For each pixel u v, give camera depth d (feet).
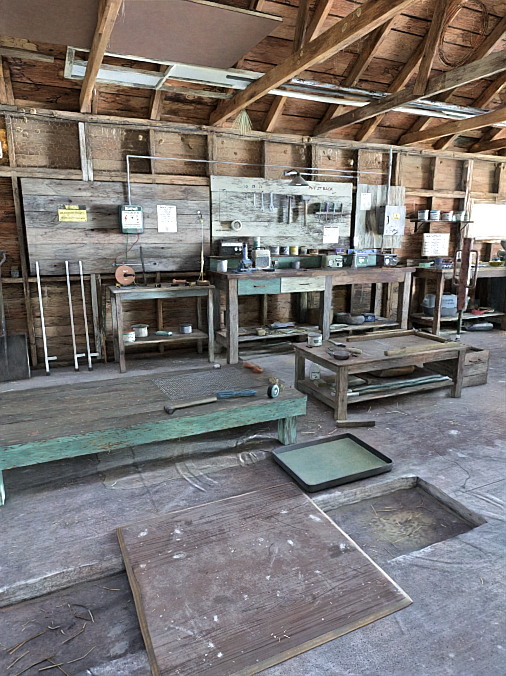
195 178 14.923
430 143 18.832
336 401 10.258
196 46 9.340
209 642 4.674
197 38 8.955
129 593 5.630
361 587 5.407
